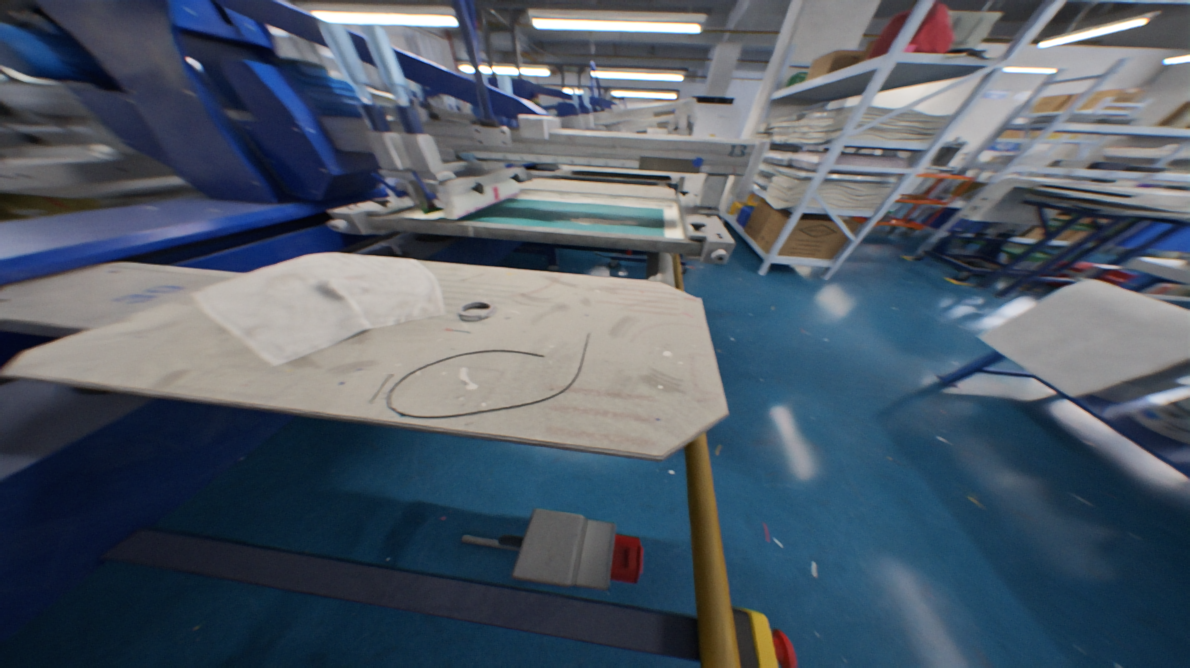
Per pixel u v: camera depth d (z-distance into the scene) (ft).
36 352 1.153
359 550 2.622
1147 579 2.711
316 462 3.272
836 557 2.744
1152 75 17.230
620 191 5.014
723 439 3.766
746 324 6.150
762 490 3.239
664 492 3.172
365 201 3.737
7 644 2.076
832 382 4.767
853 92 7.967
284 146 2.745
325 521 2.798
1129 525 3.106
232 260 2.634
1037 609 2.495
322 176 2.935
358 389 1.070
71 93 2.607
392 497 3.004
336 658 2.092
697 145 2.508
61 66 2.374
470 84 2.384
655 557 2.679
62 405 1.230
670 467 3.415
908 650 2.256
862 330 6.162
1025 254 7.501
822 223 7.414
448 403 1.035
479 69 2.256
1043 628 2.397
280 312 1.459
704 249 2.315
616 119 7.862
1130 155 17.239
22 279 1.731
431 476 3.201
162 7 2.109
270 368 1.138
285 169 2.925
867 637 2.305
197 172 2.864
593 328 1.473
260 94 2.430
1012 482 3.454
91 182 3.079
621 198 3.984
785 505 3.116
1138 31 18.279
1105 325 2.987
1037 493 3.355
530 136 2.576
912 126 5.772
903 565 2.715
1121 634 2.388
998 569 2.723
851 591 2.539
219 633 2.166
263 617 2.245
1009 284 8.737
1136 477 3.583
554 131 2.566
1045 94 18.364
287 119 2.556
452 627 2.247
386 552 2.619
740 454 3.598
